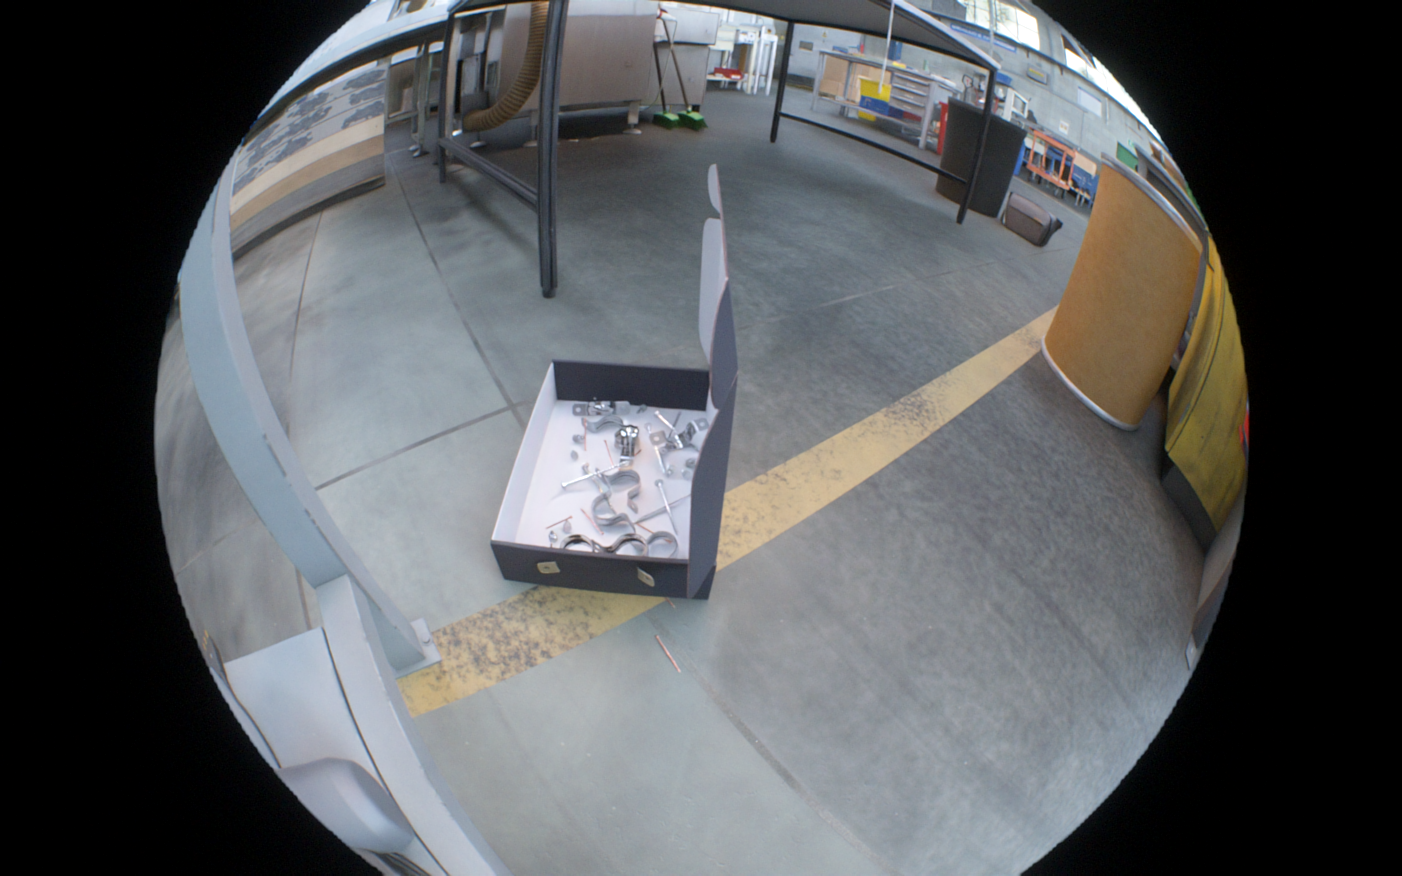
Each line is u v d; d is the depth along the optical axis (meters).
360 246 1.206
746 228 1.391
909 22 1.099
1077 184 6.574
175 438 0.549
